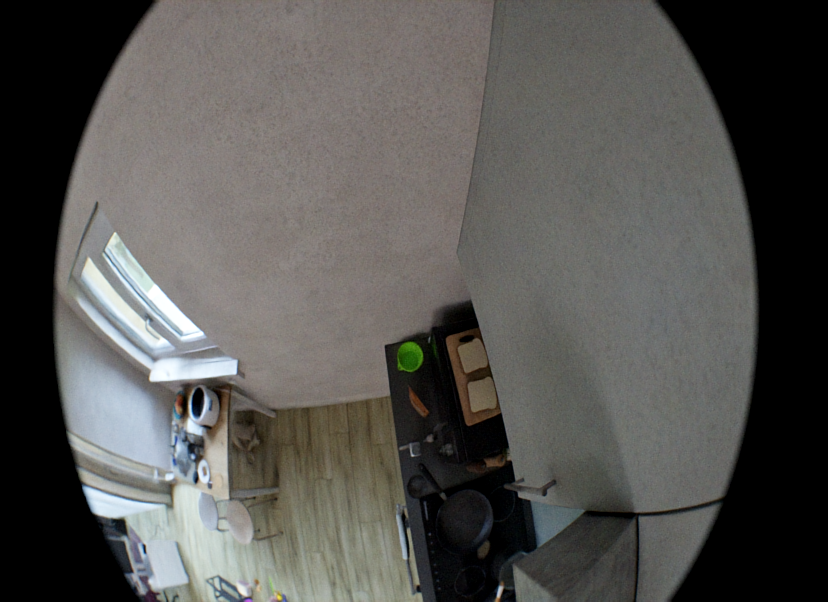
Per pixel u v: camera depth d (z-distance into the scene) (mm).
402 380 1066
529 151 270
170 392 1199
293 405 1753
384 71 300
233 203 405
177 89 143
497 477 836
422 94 346
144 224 282
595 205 173
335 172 443
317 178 442
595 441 192
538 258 309
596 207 173
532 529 695
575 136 172
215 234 442
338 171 444
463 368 781
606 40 66
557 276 268
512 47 210
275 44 200
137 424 666
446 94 349
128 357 664
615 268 160
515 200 343
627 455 132
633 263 133
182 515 1044
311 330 915
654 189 88
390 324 1004
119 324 529
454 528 740
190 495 1211
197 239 423
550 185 245
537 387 342
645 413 116
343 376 1404
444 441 885
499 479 831
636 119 81
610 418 170
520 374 402
